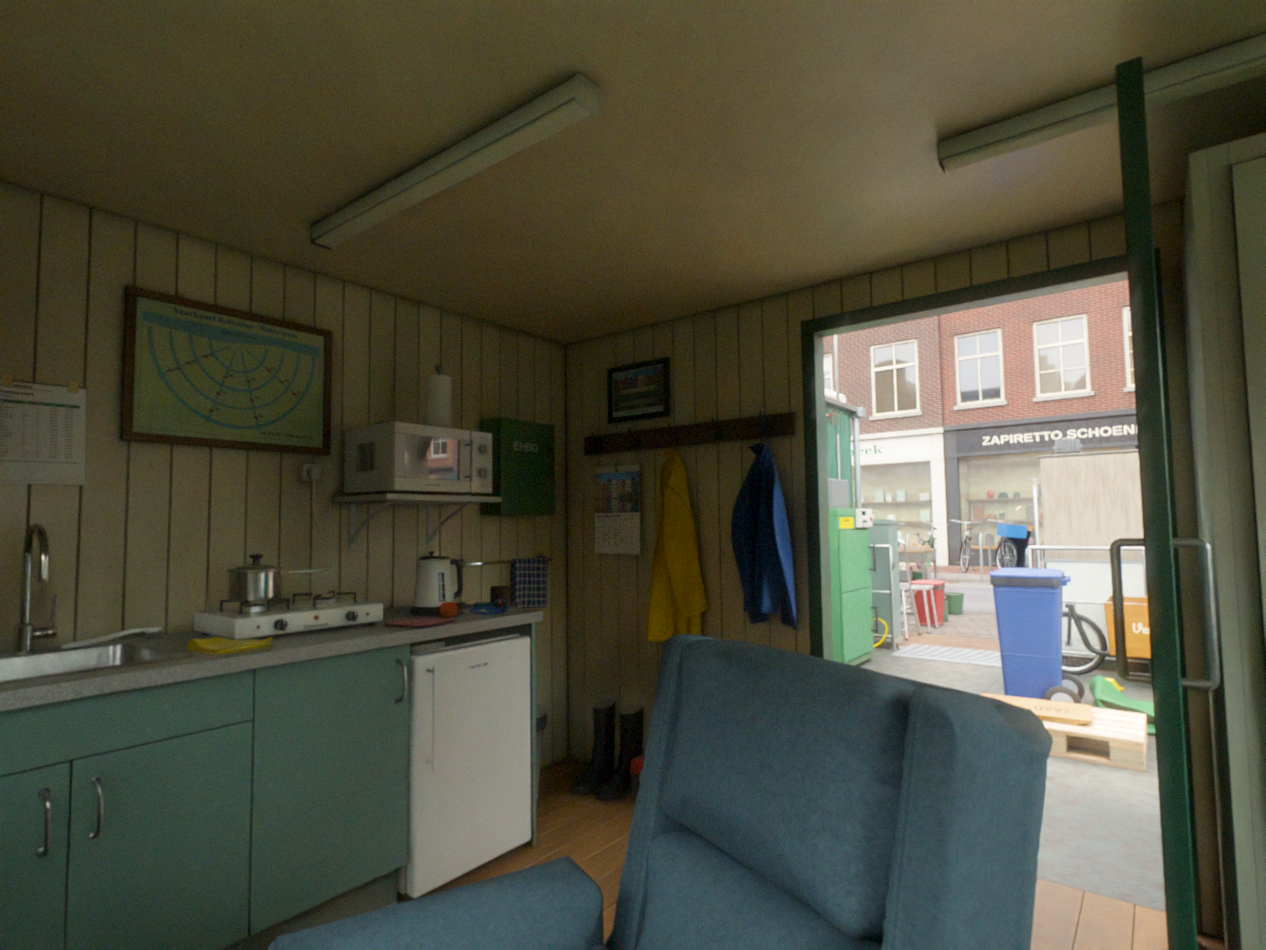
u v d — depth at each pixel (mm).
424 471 2583
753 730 1093
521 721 2588
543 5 1307
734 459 3080
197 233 2291
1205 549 1192
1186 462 2097
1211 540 1534
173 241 2274
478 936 1163
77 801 1551
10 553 1915
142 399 2175
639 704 3286
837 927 921
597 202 2108
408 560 2921
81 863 1551
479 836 2407
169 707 1702
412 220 2215
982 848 843
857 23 1365
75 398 2045
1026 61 1485
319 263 2564
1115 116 1587
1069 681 4566
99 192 2006
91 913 1561
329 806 2010
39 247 2003
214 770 1774
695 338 3237
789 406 2927
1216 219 1461
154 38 1382
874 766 942
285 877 1902
